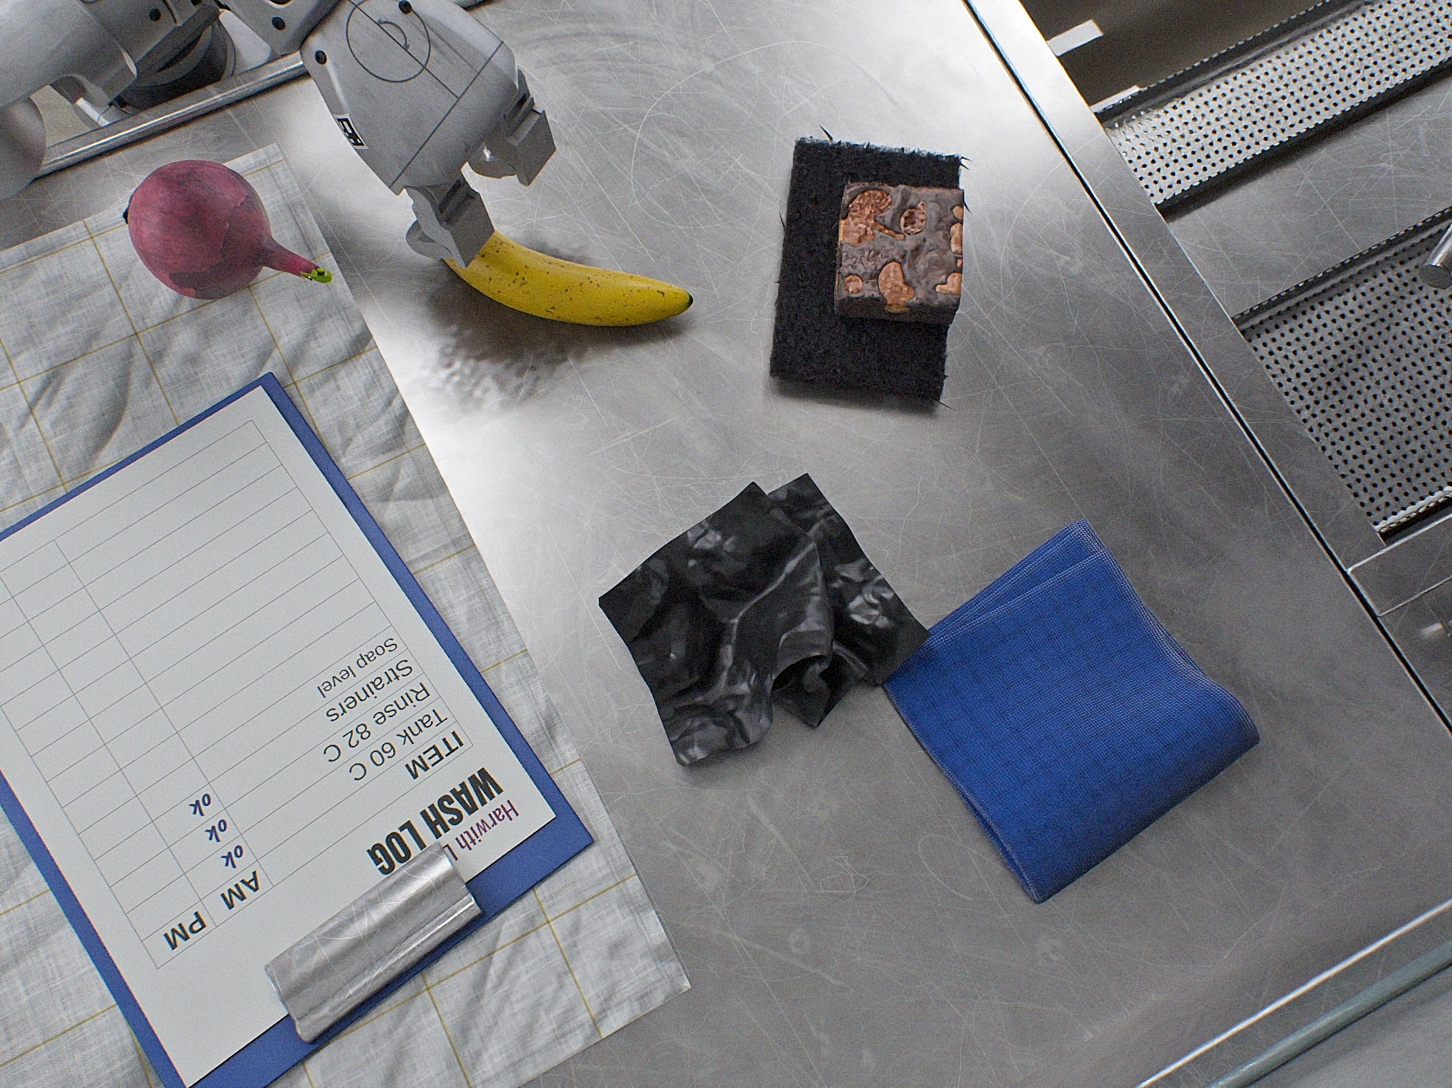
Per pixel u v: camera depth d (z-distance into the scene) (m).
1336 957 0.577
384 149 0.611
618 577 0.724
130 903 0.662
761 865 0.684
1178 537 0.743
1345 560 0.745
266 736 0.687
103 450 0.731
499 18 0.819
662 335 0.765
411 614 0.707
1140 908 0.686
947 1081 0.659
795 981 0.669
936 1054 0.662
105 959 0.656
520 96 0.653
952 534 0.738
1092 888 0.688
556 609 0.717
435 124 0.617
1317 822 0.702
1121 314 0.780
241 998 0.652
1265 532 0.746
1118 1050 0.615
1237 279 0.896
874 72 0.819
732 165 0.797
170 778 0.679
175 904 0.663
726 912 0.677
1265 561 0.741
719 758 0.699
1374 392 0.879
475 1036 0.655
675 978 0.666
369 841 0.674
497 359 0.756
